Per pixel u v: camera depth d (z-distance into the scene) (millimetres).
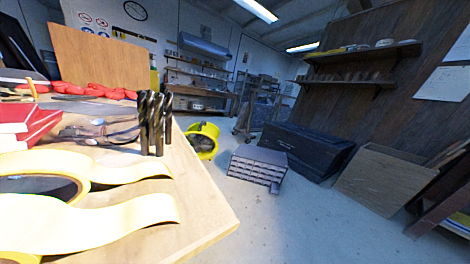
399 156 1014
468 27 799
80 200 130
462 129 826
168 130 260
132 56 998
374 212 890
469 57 797
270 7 2322
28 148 184
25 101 419
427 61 921
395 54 978
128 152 226
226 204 152
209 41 2673
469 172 812
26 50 2641
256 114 1985
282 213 771
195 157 243
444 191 884
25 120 172
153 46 2382
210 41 2695
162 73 2641
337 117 1380
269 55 3866
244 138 1991
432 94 909
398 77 1032
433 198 863
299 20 2511
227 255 532
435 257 654
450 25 847
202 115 3197
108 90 728
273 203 834
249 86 3984
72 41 820
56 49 799
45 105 403
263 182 991
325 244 634
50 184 143
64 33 793
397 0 1010
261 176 965
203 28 2613
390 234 743
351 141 1244
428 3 910
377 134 1139
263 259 537
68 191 127
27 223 71
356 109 1250
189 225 123
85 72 899
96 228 94
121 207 113
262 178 978
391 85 948
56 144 216
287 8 2281
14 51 2380
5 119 166
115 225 99
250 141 1796
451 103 853
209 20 2666
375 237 711
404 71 1006
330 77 1244
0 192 126
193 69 2919
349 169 996
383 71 1097
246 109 1797
